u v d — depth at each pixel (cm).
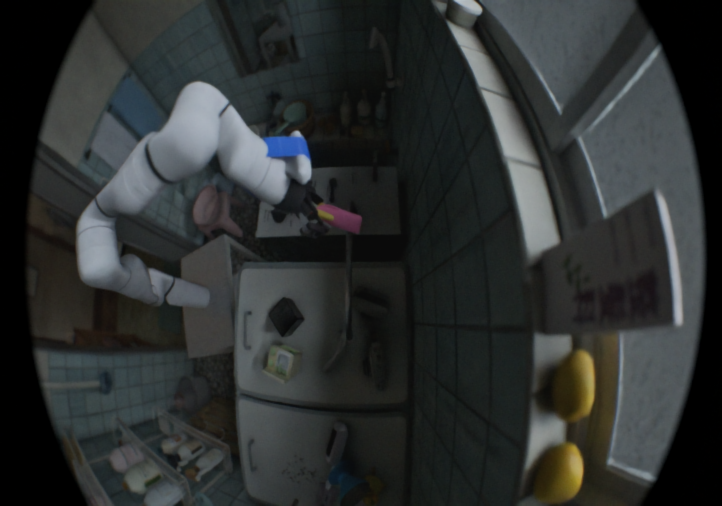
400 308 66.5
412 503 46.1
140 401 58.4
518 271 16.9
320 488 51.3
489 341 21.8
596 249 8.8
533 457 11.3
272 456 54.2
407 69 59.9
